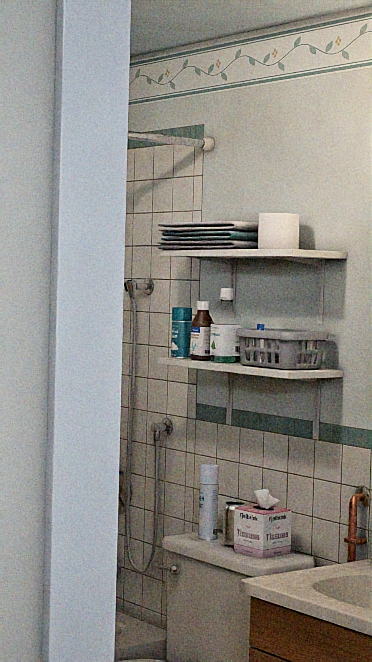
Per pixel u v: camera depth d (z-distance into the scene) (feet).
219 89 12.564
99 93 4.456
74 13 4.378
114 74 4.491
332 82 11.291
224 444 12.509
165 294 13.283
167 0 10.944
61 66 4.366
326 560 11.361
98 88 4.453
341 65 11.197
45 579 4.461
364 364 10.986
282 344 10.972
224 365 11.480
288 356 10.956
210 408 12.685
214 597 11.546
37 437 4.434
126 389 13.860
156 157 13.403
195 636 11.786
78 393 4.465
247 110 12.226
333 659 9.047
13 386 4.366
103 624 4.579
